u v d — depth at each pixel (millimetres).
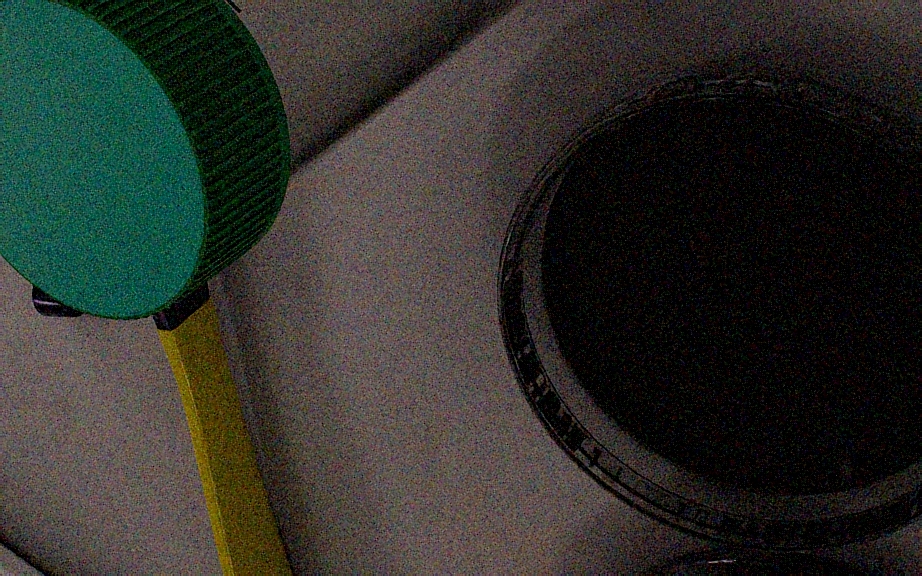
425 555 291
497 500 272
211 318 274
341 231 254
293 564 315
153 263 110
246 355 284
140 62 99
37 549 368
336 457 288
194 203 104
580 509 263
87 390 317
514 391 255
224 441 282
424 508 283
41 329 313
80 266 115
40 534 363
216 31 105
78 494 343
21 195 114
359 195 247
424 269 249
